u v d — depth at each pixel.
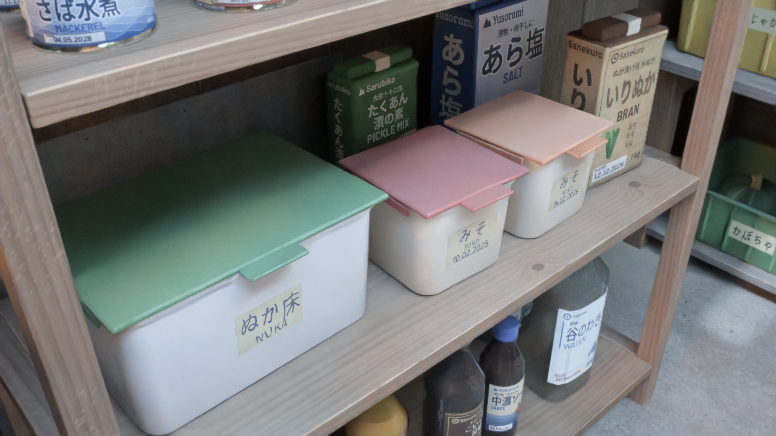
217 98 0.897
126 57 0.412
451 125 0.895
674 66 1.426
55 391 0.452
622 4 1.437
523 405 1.156
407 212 0.742
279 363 0.707
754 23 1.326
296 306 0.688
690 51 1.452
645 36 0.922
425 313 0.785
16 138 0.374
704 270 1.623
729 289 1.565
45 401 0.677
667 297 1.158
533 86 1.085
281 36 0.461
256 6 0.480
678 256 1.114
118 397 0.654
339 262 0.706
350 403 0.677
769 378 1.340
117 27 0.420
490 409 1.054
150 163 0.870
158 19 0.471
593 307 1.080
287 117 0.983
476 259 0.825
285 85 0.959
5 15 0.483
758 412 1.271
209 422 0.657
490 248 0.833
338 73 0.884
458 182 0.774
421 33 1.094
